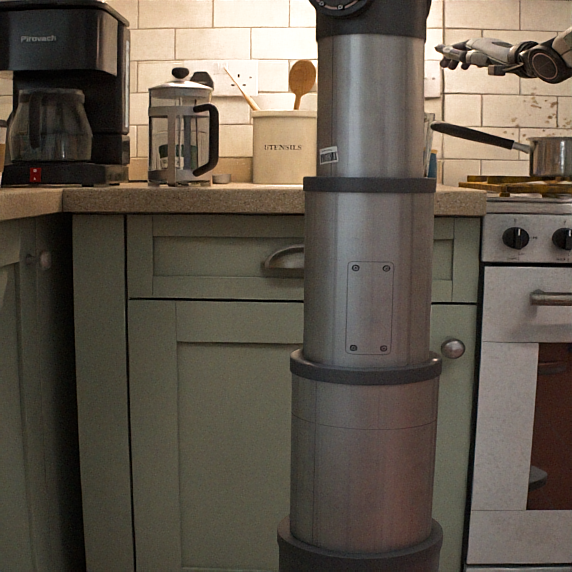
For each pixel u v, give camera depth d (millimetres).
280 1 1934
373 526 889
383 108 855
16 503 1319
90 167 1440
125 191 1363
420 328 893
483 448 1402
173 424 1449
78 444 1619
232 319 1420
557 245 1342
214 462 1461
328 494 894
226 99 1970
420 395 887
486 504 1414
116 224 1411
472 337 1400
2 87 1997
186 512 1476
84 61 1410
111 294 1427
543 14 1901
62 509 1518
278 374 1435
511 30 1912
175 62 1966
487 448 1401
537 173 1474
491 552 1424
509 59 1396
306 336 915
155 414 1448
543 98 1926
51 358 1466
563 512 1408
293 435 929
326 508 897
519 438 1396
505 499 1411
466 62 1469
